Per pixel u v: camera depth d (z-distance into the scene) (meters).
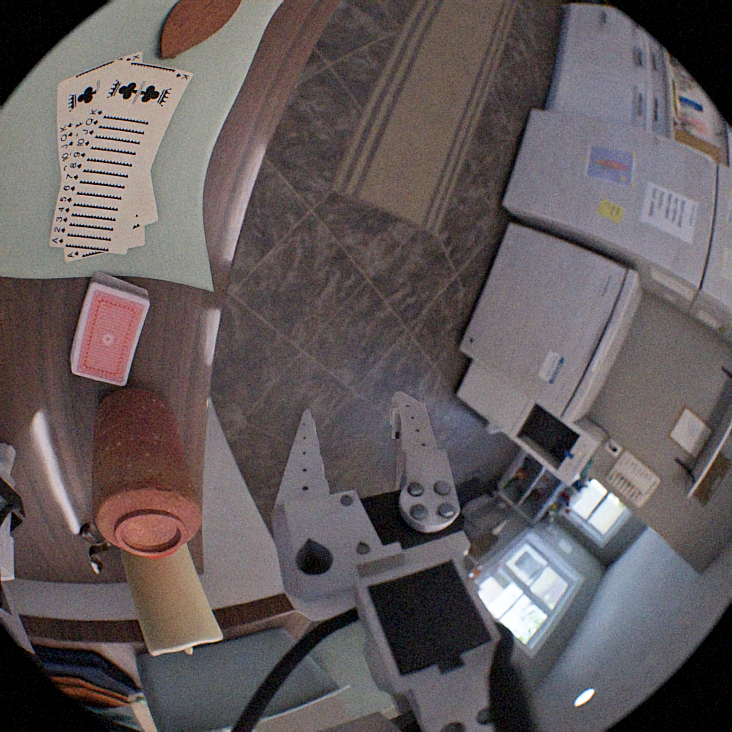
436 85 1.033
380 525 0.109
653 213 0.906
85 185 0.110
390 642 0.060
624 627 1.327
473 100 1.157
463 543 0.103
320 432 1.726
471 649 0.061
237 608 0.311
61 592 0.195
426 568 0.078
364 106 0.965
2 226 0.086
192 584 0.223
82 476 0.189
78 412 0.171
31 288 0.118
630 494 1.479
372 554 0.095
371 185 1.172
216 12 0.082
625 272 1.165
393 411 0.179
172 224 0.159
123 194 0.127
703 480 0.943
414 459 0.126
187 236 0.168
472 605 0.068
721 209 0.586
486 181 1.477
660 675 0.420
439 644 0.058
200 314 0.198
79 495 0.193
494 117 1.274
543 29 1.008
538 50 1.110
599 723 0.448
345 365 1.586
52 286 0.128
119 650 0.195
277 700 0.227
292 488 0.124
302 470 0.133
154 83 0.100
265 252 1.098
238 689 0.226
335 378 1.593
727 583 0.478
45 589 0.180
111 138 0.105
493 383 2.014
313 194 1.077
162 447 0.164
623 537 3.219
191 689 0.200
